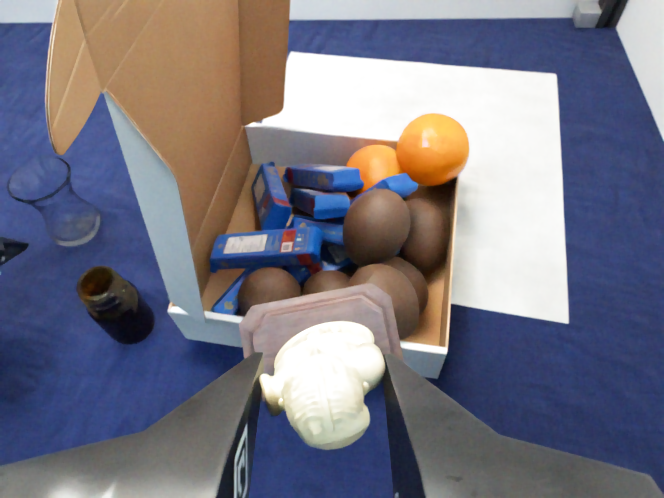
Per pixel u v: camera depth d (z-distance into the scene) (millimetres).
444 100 699
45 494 77
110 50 256
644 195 594
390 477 438
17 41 824
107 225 605
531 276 540
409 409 104
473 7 788
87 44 235
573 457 87
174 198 293
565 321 510
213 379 493
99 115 715
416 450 89
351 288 247
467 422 99
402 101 702
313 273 524
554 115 673
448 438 93
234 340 495
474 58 748
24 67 784
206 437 92
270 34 499
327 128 678
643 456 438
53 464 82
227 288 546
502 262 551
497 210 590
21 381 501
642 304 517
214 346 512
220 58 447
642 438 446
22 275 570
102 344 519
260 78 541
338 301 239
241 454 99
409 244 517
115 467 82
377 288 247
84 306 545
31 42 821
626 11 742
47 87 197
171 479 80
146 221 358
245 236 506
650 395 466
